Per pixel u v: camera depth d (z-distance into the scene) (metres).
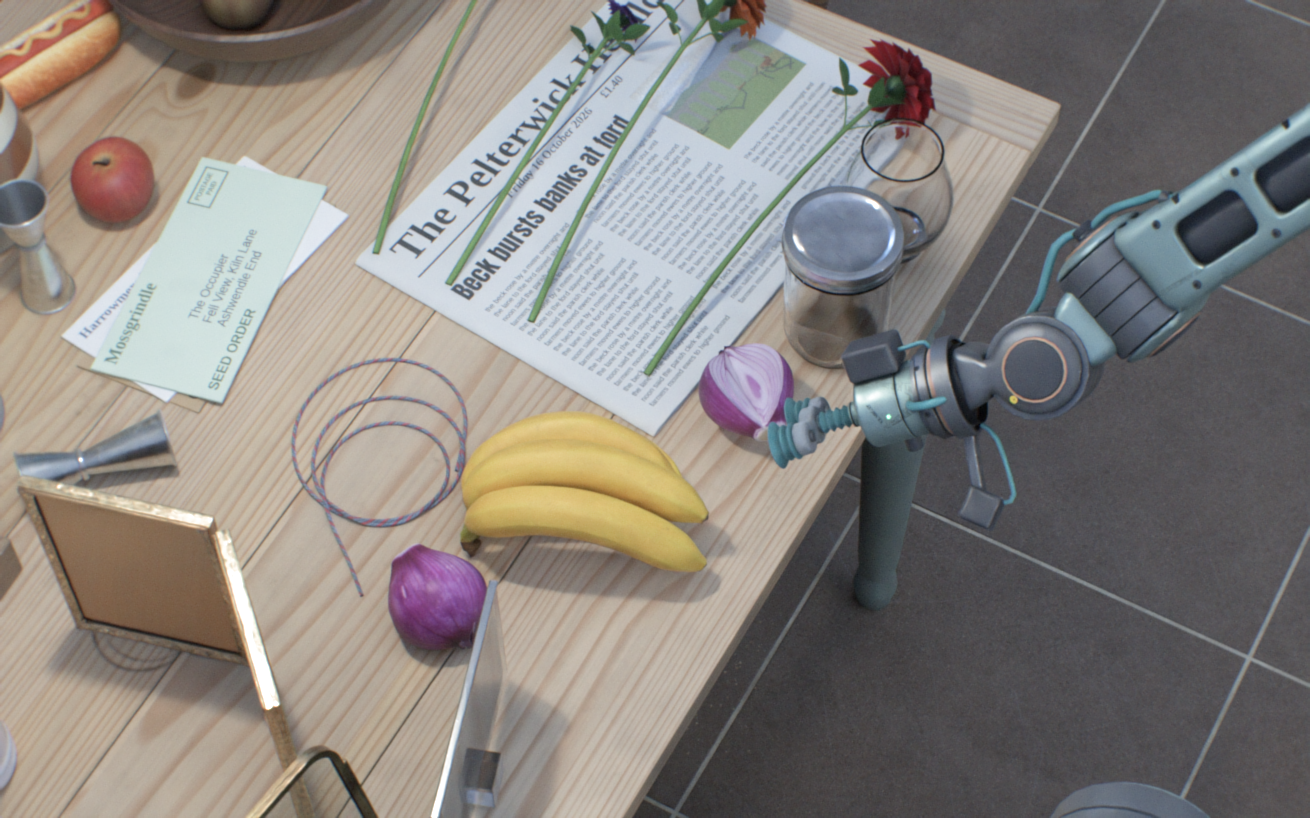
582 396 1.852
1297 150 1.479
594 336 1.875
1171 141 2.971
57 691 1.714
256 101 2.010
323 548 1.779
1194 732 2.539
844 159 1.971
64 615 1.748
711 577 1.767
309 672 1.724
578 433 1.751
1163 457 2.723
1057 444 2.731
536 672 1.725
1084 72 3.030
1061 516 2.680
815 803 2.494
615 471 1.716
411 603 1.696
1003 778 2.510
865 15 3.079
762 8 2.021
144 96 2.013
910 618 2.611
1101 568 2.645
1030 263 2.868
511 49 2.041
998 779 2.509
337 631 1.742
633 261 1.915
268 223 1.931
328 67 2.030
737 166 1.967
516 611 1.751
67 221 1.942
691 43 1.990
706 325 1.882
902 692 2.563
